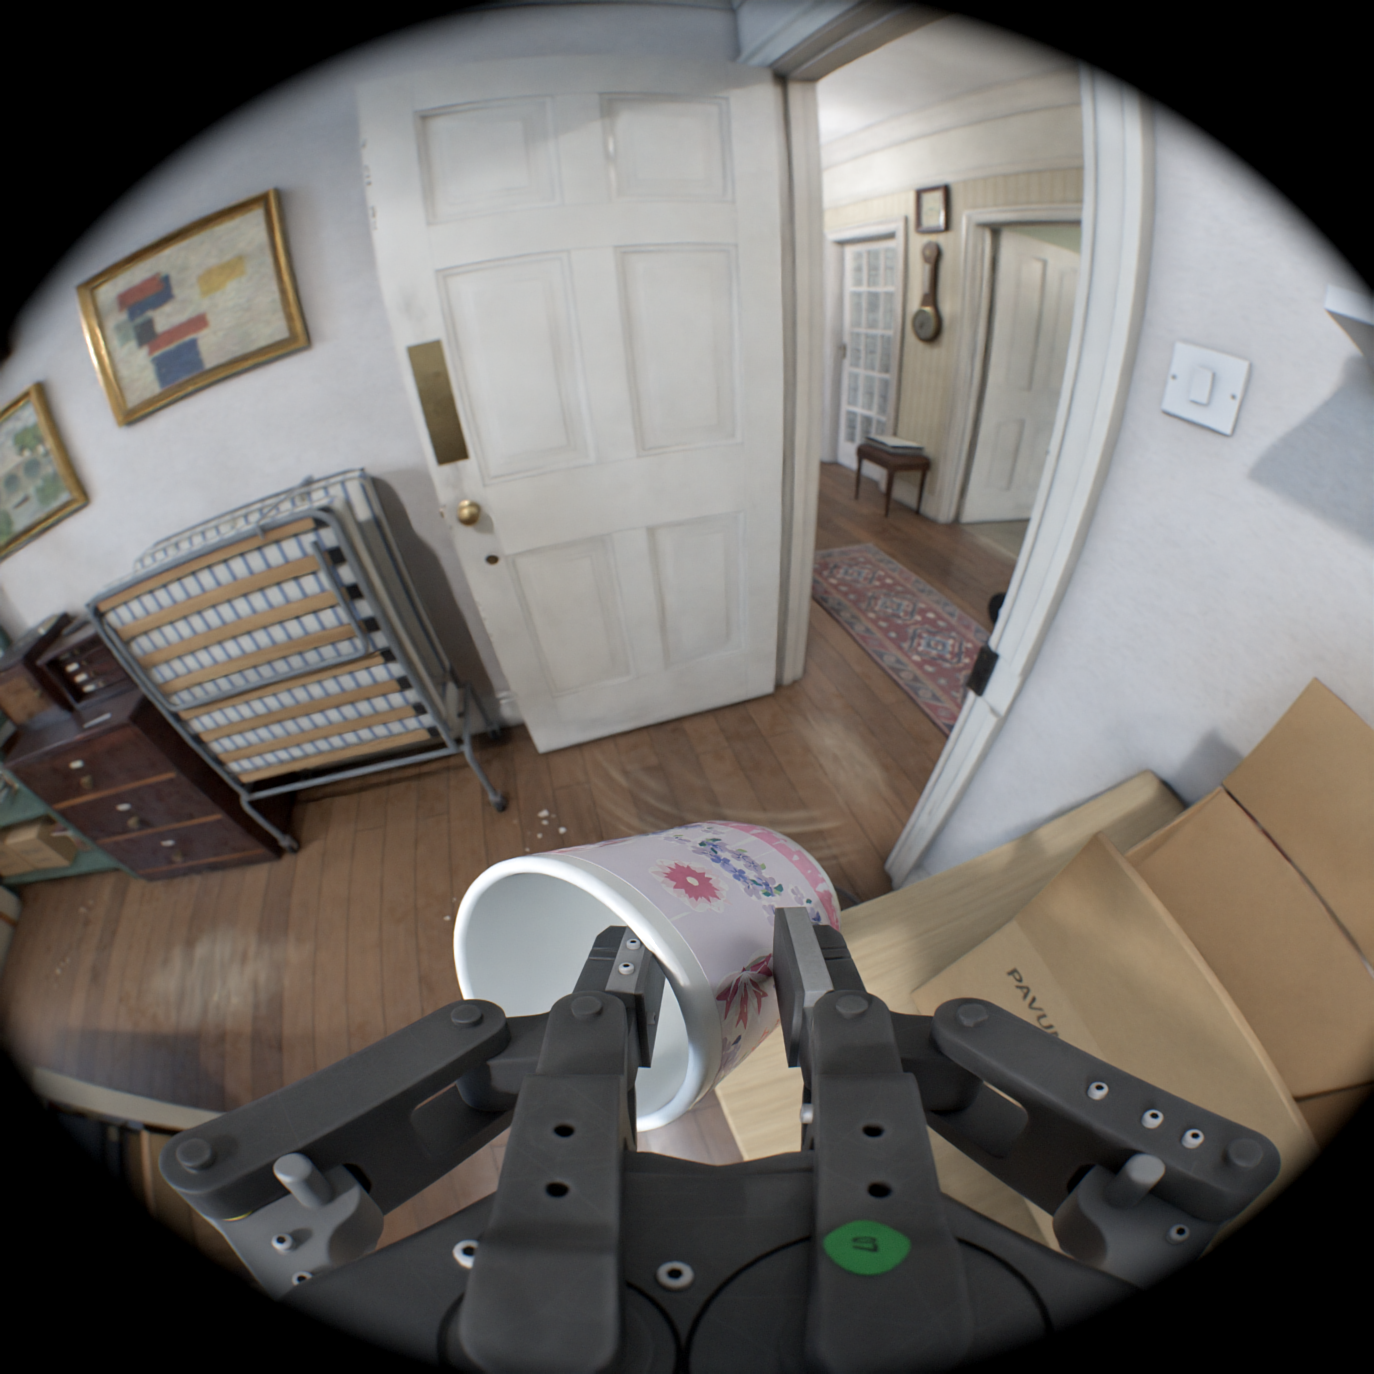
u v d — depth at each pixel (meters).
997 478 2.872
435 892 1.310
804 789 1.555
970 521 3.067
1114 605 0.525
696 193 0.722
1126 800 0.482
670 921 0.101
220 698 0.969
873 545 2.806
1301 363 0.199
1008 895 0.420
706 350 1.002
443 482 1.020
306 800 1.567
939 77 0.937
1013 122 1.052
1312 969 0.173
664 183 0.690
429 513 1.240
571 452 1.088
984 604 2.314
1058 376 2.390
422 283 0.702
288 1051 0.887
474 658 1.608
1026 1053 0.054
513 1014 0.129
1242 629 0.365
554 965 0.152
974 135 1.275
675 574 1.413
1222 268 0.213
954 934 0.398
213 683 0.952
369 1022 0.993
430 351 0.809
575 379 0.970
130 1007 0.850
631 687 1.640
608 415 1.044
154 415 0.740
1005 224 1.569
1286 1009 0.185
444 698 1.389
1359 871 0.155
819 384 1.176
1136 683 0.521
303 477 1.039
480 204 0.625
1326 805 0.185
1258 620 0.344
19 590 0.771
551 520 1.179
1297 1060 0.160
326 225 0.625
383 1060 0.053
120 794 0.968
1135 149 0.180
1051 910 0.184
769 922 0.124
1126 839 0.444
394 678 1.134
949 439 2.696
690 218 0.758
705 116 0.578
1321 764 0.190
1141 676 0.511
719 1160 0.773
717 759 1.666
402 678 1.122
